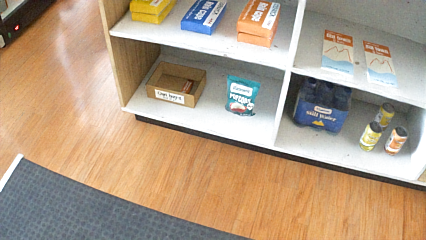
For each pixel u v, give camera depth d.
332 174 1.265
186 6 1.151
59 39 1.812
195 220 1.131
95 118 1.419
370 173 1.223
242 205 1.175
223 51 0.983
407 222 1.113
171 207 1.161
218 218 1.139
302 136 1.248
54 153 1.286
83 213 1.117
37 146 1.304
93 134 1.361
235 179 1.246
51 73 1.612
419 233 1.077
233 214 1.151
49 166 1.242
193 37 1.025
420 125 1.159
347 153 1.199
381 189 1.216
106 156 1.291
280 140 1.234
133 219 1.117
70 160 1.269
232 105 1.268
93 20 1.939
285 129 1.269
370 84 0.915
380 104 1.363
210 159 1.302
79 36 1.827
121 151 1.310
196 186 1.221
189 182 1.231
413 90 0.909
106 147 1.320
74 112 1.438
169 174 1.251
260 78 1.452
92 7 2.047
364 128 1.282
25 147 1.296
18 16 1.743
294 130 1.267
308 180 1.247
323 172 1.271
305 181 1.244
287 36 1.047
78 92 1.522
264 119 1.299
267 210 1.163
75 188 1.182
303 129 1.271
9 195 1.132
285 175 1.261
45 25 1.922
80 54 1.714
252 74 1.467
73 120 1.407
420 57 1.028
